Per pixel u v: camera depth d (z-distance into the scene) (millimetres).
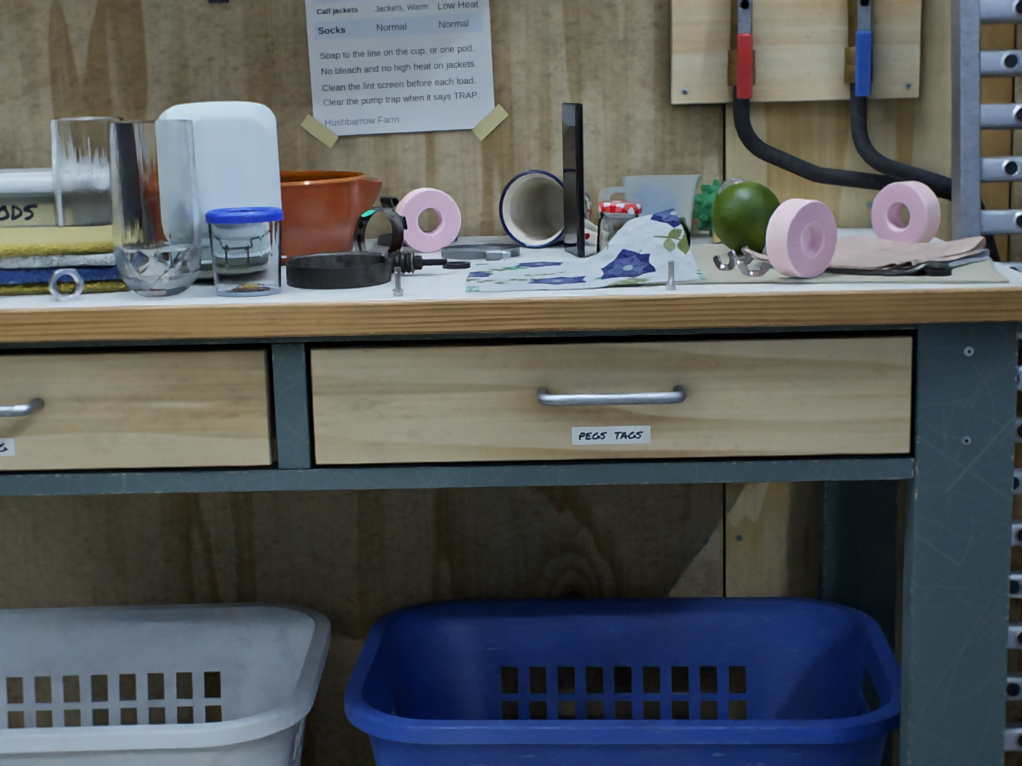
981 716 1461
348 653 2022
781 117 1887
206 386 1415
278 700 1908
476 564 1996
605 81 1883
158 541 2000
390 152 1904
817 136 1890
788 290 1374
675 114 1888
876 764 1598
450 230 1745
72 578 2011
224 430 1422
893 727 1550
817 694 1869
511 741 1543
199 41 1885
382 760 1617
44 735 1551
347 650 2021
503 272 1540
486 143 1899
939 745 1467
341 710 2036
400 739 1555
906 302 1360
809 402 1406
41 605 2019
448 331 1373
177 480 1436
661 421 1412
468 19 1870
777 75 1857
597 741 1538
